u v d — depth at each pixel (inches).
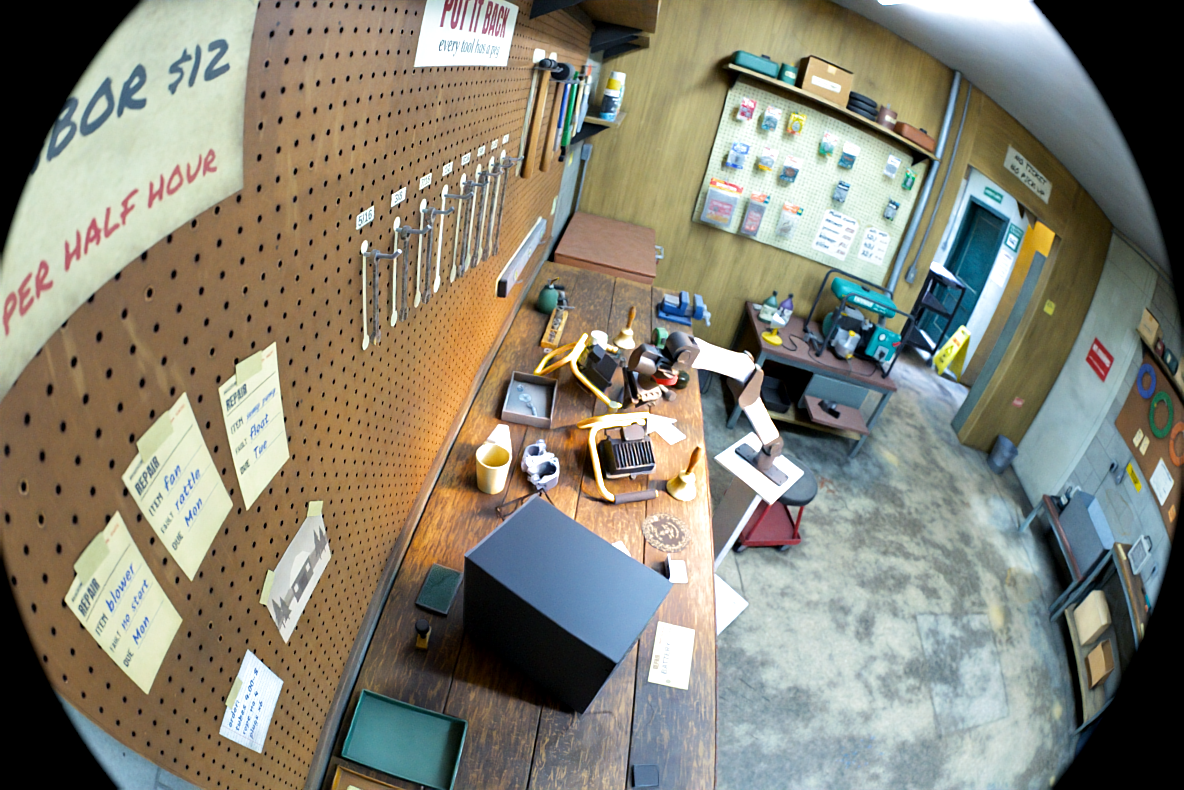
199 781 9.65
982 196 175.12
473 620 34.80
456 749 28.91
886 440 137.78
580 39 58.25
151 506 9.71
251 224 12.18
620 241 107.91
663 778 29.79
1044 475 124.61
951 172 97.24
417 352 32.57
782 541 92.40
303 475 19.70
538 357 68.73
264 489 16.45
